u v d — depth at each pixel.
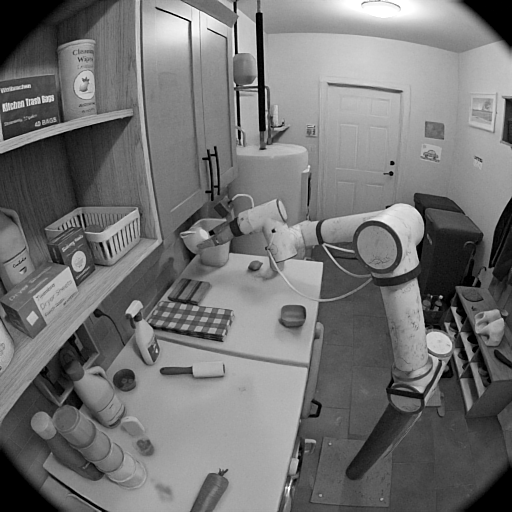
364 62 2.679
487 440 1.271
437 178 3.134
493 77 1.661
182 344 1.079
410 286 0.575
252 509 0.524
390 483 1.208
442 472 1.185
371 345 2.246
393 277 0.564
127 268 0.666
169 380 0.897
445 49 2.254
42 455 0.602
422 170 3.147
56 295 0.503
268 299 1.277
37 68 0.504
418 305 0.588
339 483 1.268
